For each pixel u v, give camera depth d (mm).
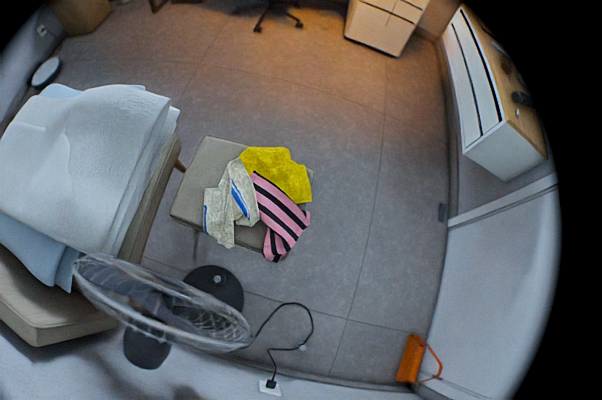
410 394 1085
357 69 1554
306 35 1610
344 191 1394
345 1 1675
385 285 1306
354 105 1495
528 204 690
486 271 922
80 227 562
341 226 1361
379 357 1237
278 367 1224
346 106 1492
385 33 1364
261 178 953
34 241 633
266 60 1554
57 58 1532
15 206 620
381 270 1320
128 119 631
